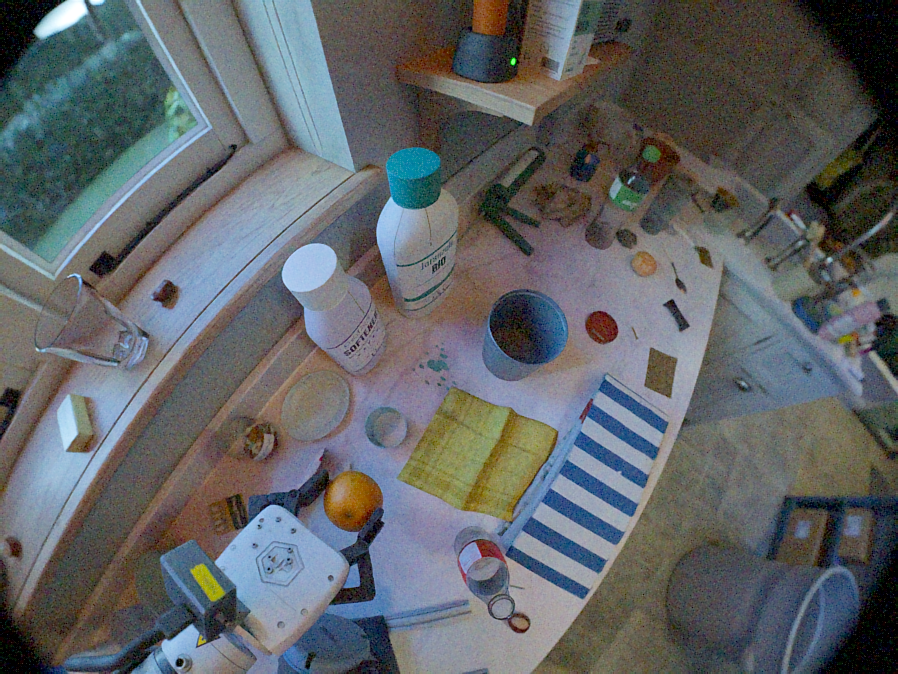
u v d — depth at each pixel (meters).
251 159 0.364
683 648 0.861
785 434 1.219
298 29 0.196
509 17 0.343
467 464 0.432
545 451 0.434
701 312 0.528
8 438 0.199
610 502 0.371
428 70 0.273
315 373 0.478
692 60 0.811
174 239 0.336
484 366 0.496
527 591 0.364
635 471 0.385
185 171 0.308
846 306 0.535
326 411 0.469
